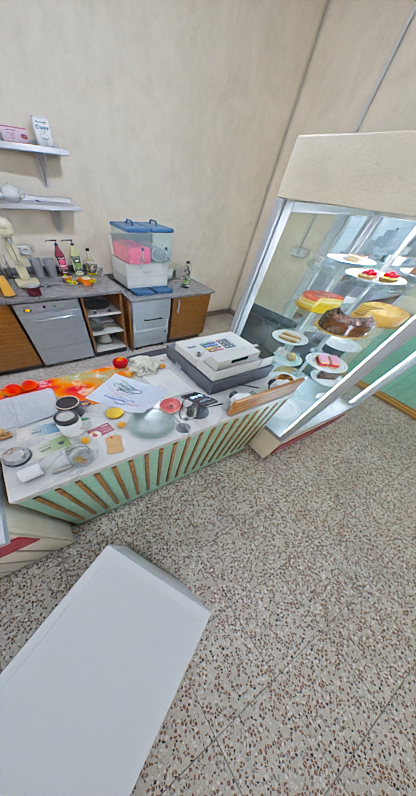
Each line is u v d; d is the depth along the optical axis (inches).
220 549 52.69
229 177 87.67
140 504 58.43
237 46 63.29
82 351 94.53
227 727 35.60
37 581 46.17
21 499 28.12
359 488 66.42
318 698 38.32
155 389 43.57
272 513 59.40
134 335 100.39
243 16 59.79
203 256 109.02
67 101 58.07
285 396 45.32
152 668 22.17
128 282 86.16
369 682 40.03
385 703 38.50
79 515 47.20
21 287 72.44
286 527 57.22
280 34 65.04
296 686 39.06
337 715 37.23
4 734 19.01
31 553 38.64
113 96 60.63
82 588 25.96
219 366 38.84
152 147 71.65
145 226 75.52
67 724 19.58
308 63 72.37
